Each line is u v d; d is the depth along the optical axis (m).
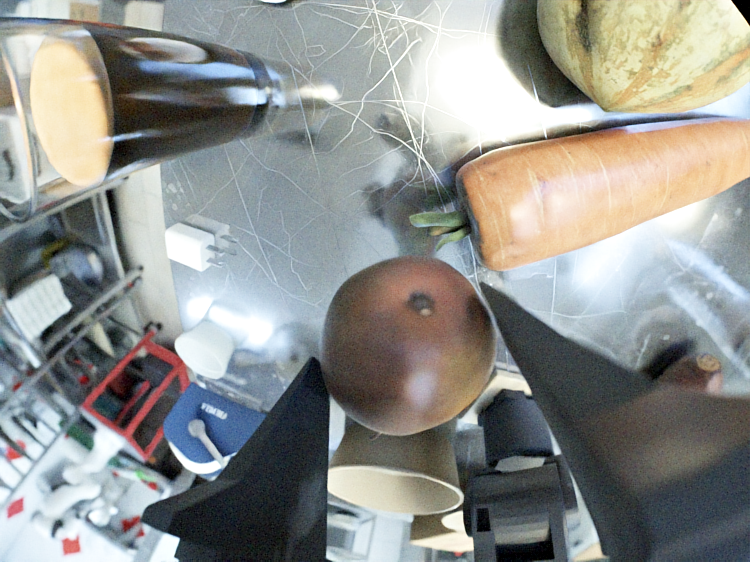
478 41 0.107
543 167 0.096
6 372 1.141
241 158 0.174
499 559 0.133
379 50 0.121
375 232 0.186
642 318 0.167
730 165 0.067
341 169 0.166
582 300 0.175
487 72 0.116
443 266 0.092
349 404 0.088
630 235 0.139
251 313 0.259
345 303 0.092
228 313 0.267
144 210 1.311
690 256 0.129
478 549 0.137
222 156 0.175
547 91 0.112
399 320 0.080
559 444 0.056
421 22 0.108
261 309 0.253
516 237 0.108
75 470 1.085
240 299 0.252
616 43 0.052
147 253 1.495
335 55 0.127
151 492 1.909
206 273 0.243
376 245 0.191
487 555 0.132
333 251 0.201
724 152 0.066
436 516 0.482
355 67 0.129
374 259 0.198
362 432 0.310
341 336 0.087
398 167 0.158
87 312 1.196
